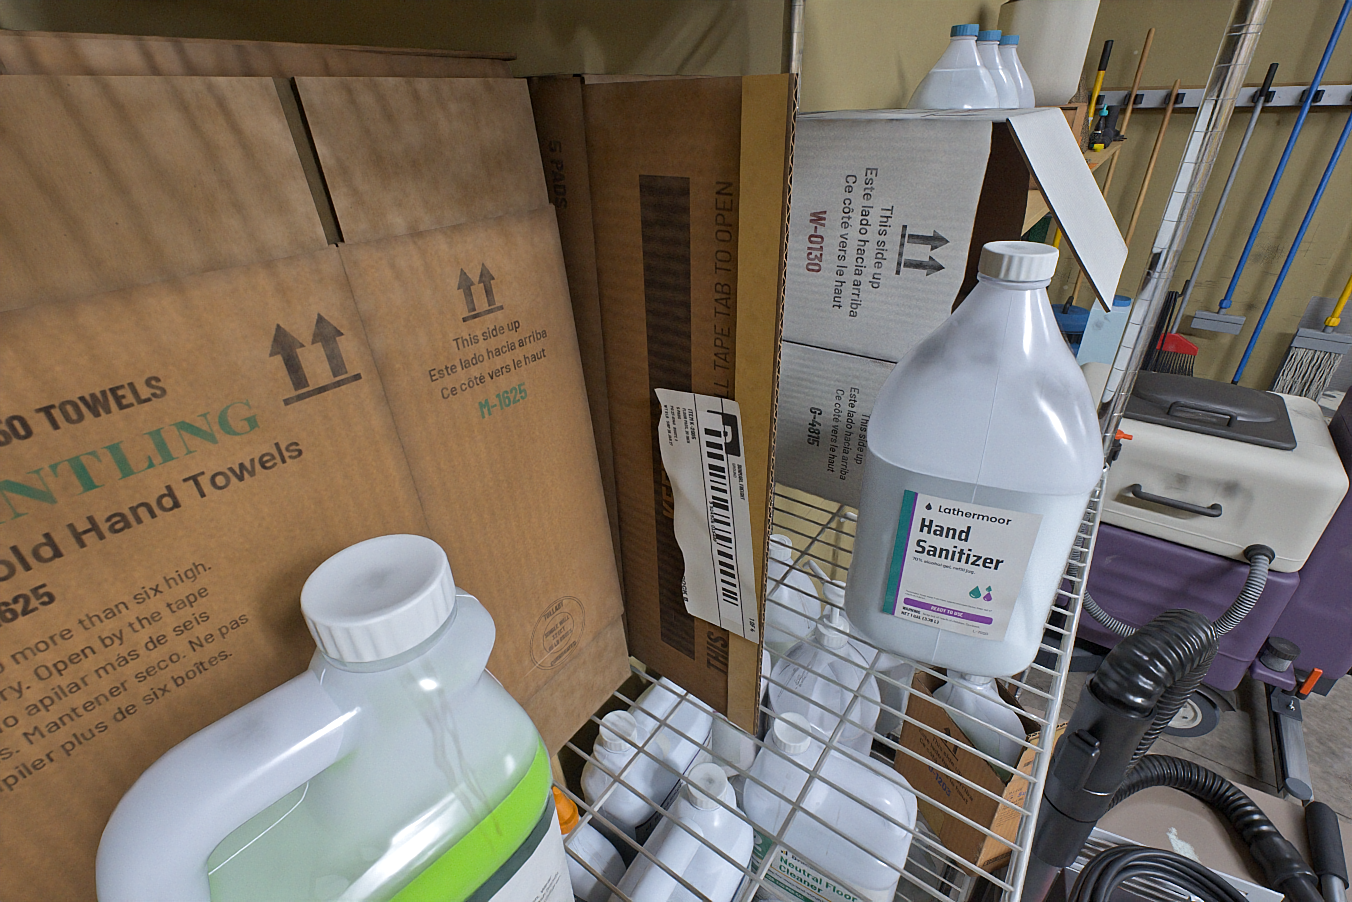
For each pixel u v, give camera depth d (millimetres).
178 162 203
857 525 479
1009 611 427
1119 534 1660
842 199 538
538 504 364
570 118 313
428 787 199
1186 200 580
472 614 214
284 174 228
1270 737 1794
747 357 301
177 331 211
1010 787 726
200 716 239
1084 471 375
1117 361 667
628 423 379
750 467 328
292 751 178
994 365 385
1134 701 504
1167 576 1635
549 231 332
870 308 562
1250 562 1484
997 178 681
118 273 196
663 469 375
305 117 230
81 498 199
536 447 354
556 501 375
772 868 730
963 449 389
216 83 208
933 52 1285
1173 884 757
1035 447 375
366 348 265
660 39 631
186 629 230
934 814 872
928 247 513
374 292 263
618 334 354
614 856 699
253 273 226
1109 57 2888
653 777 739
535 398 346
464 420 311
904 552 437
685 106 271
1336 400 2910
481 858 208
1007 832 785
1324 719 1840
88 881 220
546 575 380
